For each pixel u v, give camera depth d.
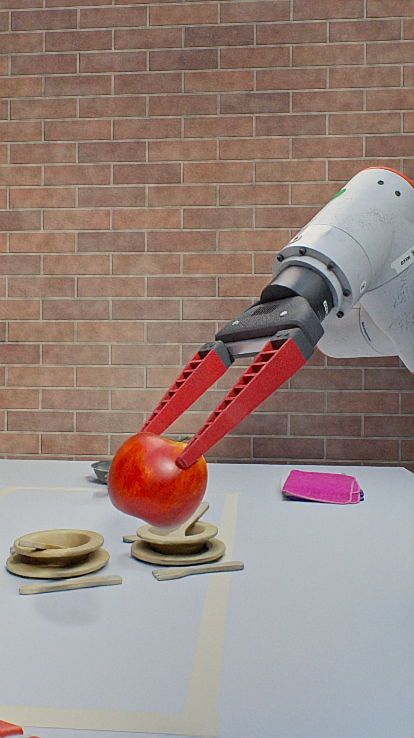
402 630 0.617
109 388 1.852
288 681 0.513
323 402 1.802
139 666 0.537
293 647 0.576
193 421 1.832
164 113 1.845
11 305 1.878
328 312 0.515
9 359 1.877
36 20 1.878
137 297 1.847
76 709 0.467
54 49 1.873
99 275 1.857
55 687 0.500
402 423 1.784
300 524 1.047
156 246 1.844
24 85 1.879
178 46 1.843
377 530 1.011
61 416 1.863
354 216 0.525
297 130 1.813
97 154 1.860
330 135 1.806
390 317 0.570
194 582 0.753
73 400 1.861
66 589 0.722
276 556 0.863
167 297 1.840
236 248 1.825
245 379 0.433
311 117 1.810
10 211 1.880
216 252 1.830
